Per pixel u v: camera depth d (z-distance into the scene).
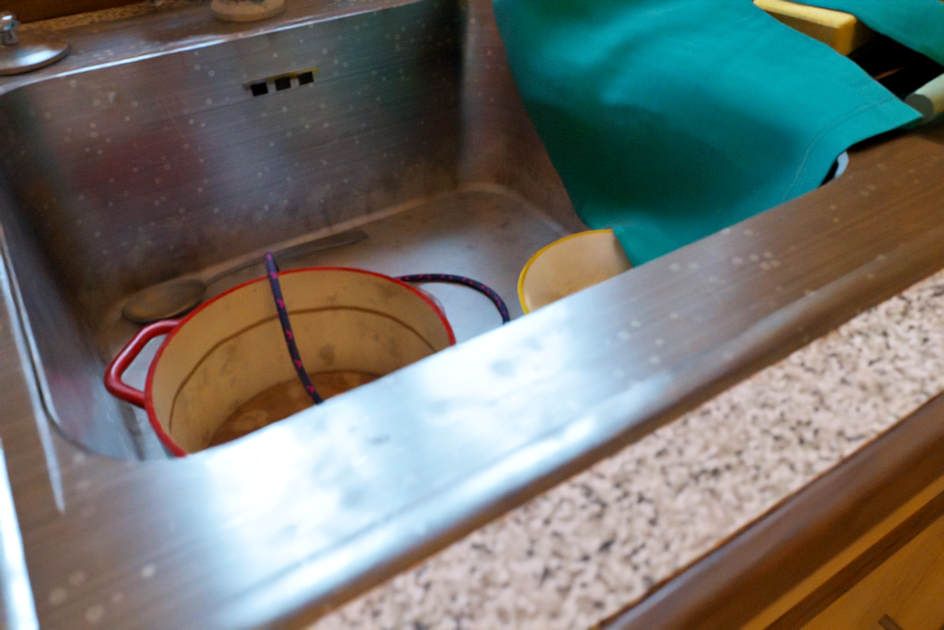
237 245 0.597
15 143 0.464
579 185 0.573
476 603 0.201
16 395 0.257
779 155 0.426
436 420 0.248
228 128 0.547
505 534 0.217
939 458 0.252
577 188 0.575
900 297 0.300
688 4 0.499
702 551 0.213
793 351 0.275
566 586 0.205
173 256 0.573
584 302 0.294
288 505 0.222
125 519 0.219
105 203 0.525
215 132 0.543
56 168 0.493
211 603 0.199
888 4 0.458
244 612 0.195
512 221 0.649
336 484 0.228
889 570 0.466
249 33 0.523
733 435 0.246
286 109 0.564
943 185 0.361
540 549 0.214
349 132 0.602
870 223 0.336
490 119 0.656
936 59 0.454
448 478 0.230
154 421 0.355
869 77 0.424
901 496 0.252
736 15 0.479
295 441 0.241
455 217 0.654
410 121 0.628
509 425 0.246
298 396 0.483
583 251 0.525
